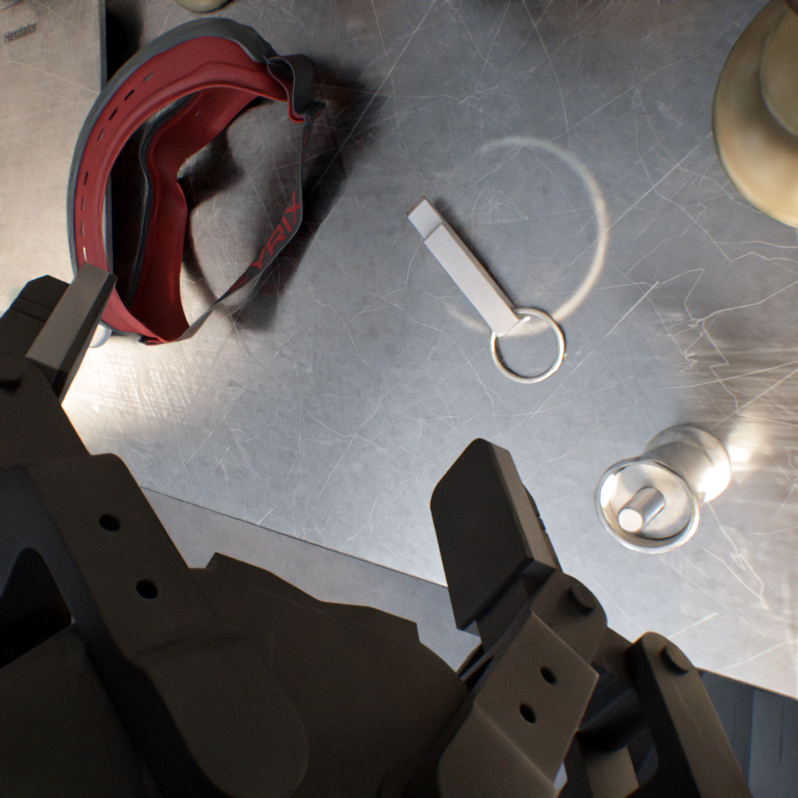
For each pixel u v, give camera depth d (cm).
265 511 38.4
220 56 29.6
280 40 34.3
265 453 38.0
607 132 25.3
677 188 24.1
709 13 22.9
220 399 39.8
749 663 24.1
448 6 28.7
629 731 12.0
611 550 26.8
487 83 28.0
